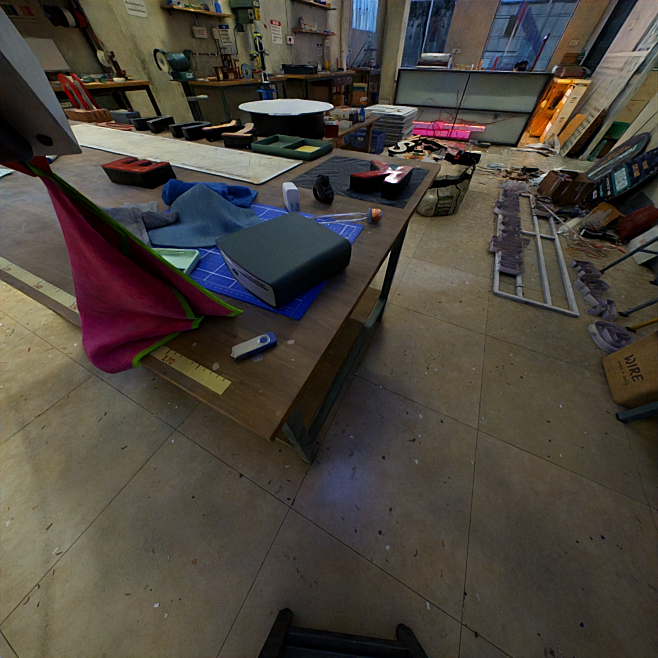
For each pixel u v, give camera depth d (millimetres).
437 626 637
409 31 9737
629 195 2275
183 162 730
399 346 1250
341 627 634
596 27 5309
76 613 644
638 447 938
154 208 513
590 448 934
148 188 600
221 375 256
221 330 297
